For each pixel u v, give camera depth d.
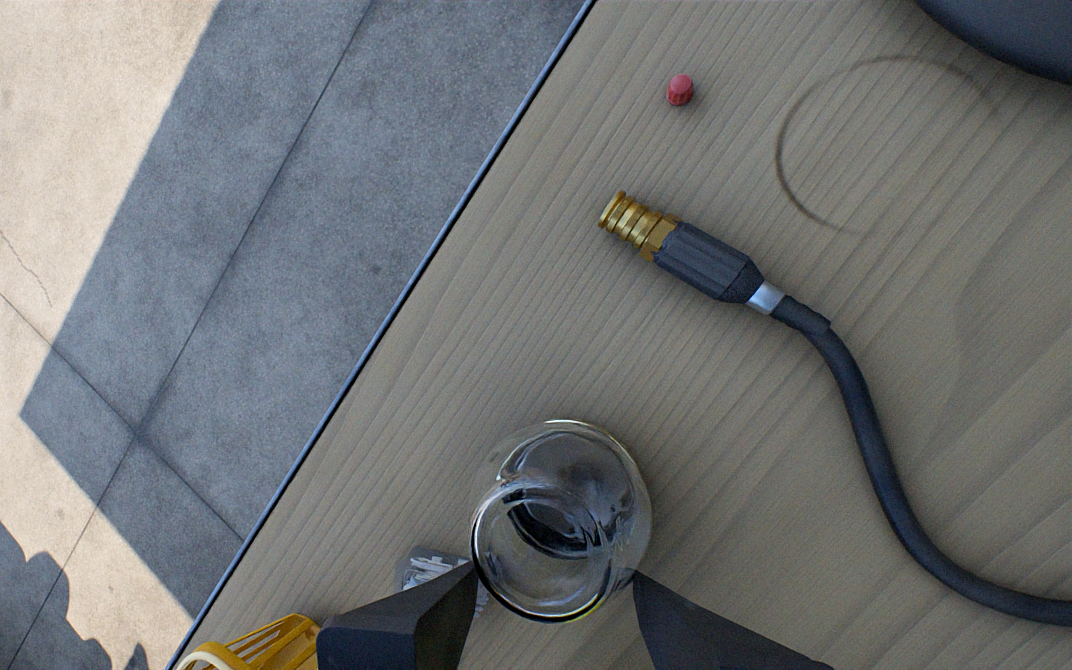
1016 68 0.215
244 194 1.456
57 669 1.713
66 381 1.701
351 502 0.321
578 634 0.275
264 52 1.433
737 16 0.250
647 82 0.263
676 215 0.259
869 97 0.232
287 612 0.337
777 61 0.244
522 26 1.188
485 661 0.292
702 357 0.255
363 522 0.318
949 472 0.222
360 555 0.319
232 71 1.471
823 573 0.237
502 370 0.289
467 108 1.233
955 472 0.221
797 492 0.241
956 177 0.221
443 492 0.301
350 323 1.340
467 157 1.232
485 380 0.292
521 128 0.285
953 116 0.222
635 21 0.265
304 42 1.389
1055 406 0.211
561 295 0.278
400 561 0.310
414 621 0.159
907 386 0.227
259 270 1.438
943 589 0.223
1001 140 0.216
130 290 1.604
